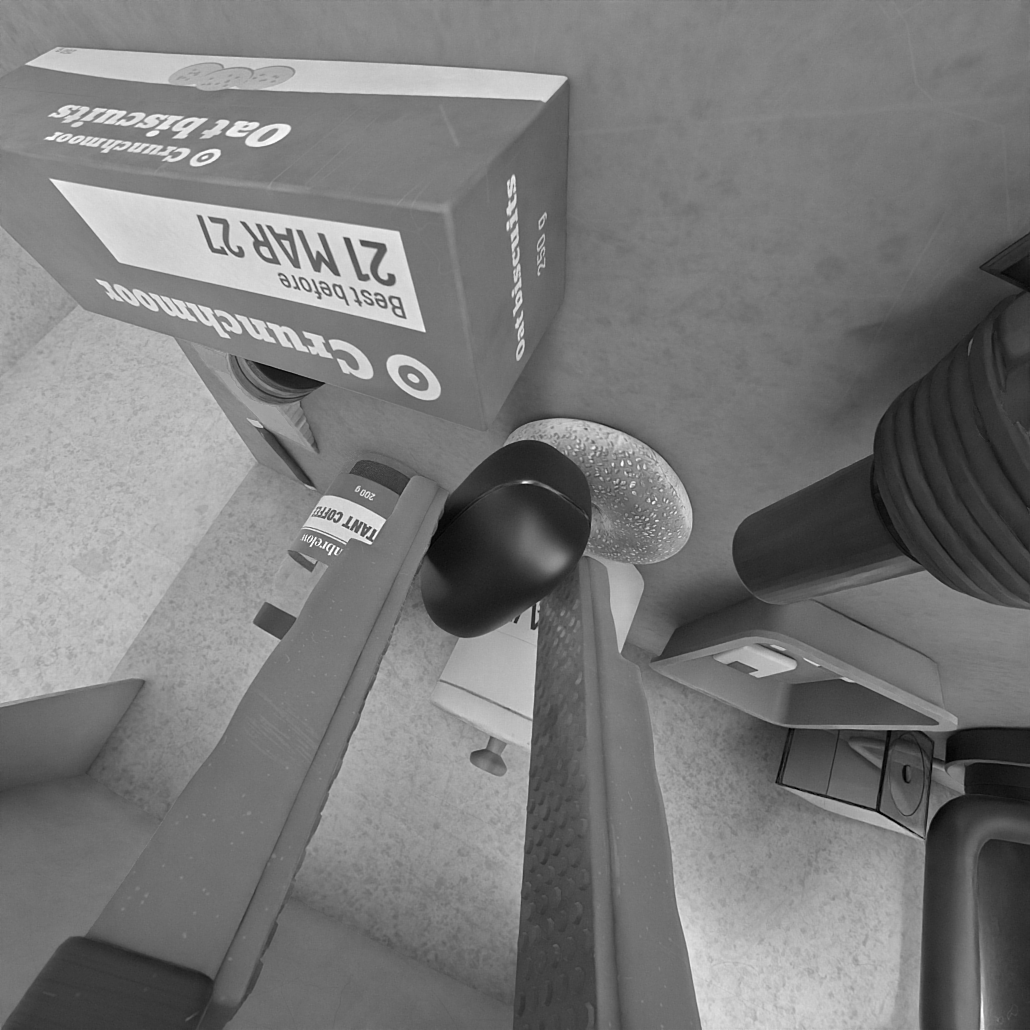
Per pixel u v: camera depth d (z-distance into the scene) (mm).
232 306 131
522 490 122
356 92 104
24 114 120
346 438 334
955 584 93
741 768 428
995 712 265
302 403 316
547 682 118
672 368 163
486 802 396
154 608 430
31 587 421
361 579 94
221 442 499
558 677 115
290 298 117
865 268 107
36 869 243
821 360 133
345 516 307
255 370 195
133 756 374
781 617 239
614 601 294
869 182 93
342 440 340
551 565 119
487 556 122
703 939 371
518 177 95
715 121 96
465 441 268
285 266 107
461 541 130
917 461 92
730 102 92
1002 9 67
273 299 120
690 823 406
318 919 339
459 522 133
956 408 83
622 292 145
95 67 132
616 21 88
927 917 231
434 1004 301
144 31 130
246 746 60
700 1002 354
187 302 140
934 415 88
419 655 436
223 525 457
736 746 435
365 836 376
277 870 51
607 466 194
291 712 66
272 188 88
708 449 189
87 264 146
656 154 107
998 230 90
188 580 434
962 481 82
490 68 105
